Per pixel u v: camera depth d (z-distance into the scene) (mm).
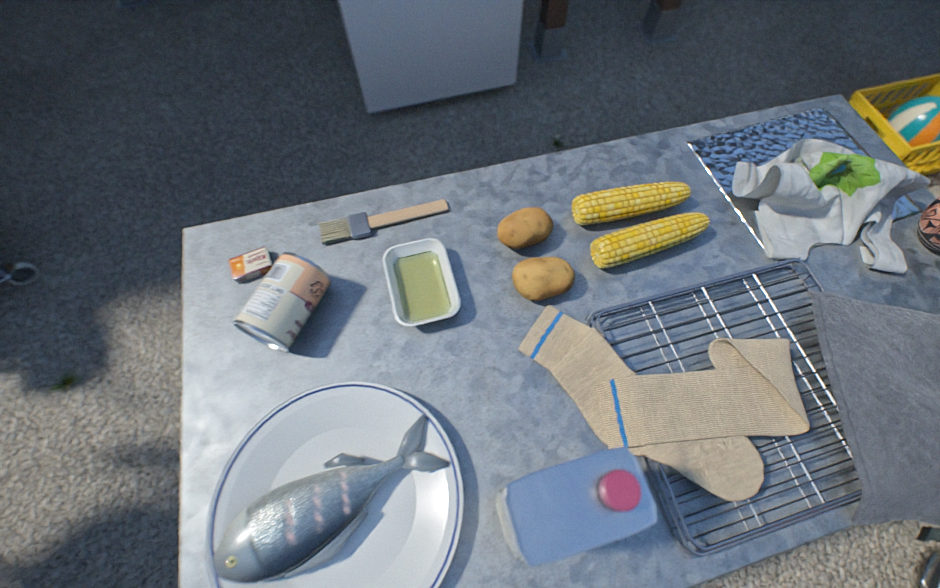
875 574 1147
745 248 697
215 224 688
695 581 496
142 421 1263
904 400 553
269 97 1855
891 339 601
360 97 1871
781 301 657
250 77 1906
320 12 2120
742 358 579
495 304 641
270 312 549
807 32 2160
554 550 353
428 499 514
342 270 659
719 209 730
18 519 1147
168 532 1143
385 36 1500
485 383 589
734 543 492
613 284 662
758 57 2064
